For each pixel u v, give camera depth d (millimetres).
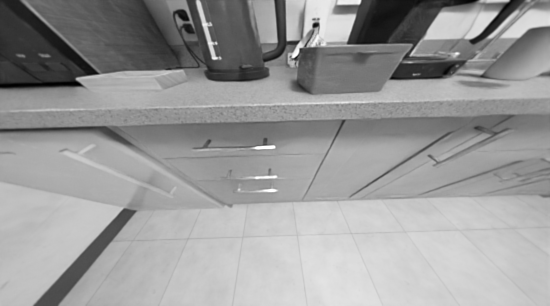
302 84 247
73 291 561
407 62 264
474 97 186
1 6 192
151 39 423
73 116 187
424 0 238
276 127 264
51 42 231
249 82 304
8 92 267
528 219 758
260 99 198
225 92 235
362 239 694
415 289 548
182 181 465
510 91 207
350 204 851
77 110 180
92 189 484
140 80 242
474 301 519
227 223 771
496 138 253
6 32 215
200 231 739
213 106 180
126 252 668
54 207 535
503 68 266
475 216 777
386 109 192
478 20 508
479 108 195
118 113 185
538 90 209
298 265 615
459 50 574
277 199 716
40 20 221
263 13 477
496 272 584
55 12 236
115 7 329
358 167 437
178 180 448
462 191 708
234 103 185
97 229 657
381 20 322
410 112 198
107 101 204
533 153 378
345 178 513
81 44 266
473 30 533
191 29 470
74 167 348
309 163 391
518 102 188
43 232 507
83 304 532
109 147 282
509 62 258
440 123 267
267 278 582
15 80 277
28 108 184
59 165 338
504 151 364
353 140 305
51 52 239
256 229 742
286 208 837
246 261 630
